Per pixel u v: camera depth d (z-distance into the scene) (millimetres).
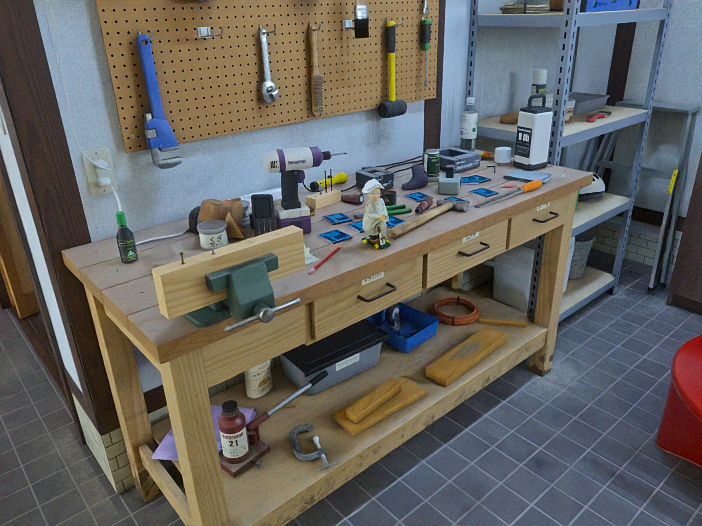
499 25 2112
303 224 1483
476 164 2036
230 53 1568
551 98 2137
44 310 1774
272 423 1738
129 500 1773
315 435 1684
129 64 1401
